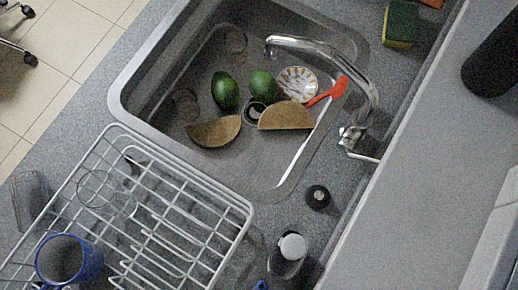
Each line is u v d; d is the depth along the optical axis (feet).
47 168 2.729
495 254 1.487
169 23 3.067
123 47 3.014
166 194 2.662
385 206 1.857
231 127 3.281
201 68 3.558
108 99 2.877
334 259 1.790
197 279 2.493
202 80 3.522
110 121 2.830
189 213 2.621
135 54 2.990
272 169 3.263
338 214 2.605
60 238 2.261
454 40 2.122
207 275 2.499
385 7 3.089
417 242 1.805
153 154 2.750
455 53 2.098
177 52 3.136
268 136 3.352
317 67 3.525
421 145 1.946
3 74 6.282
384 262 1.780
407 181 1.892
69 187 2.686
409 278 1.758
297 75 3.491
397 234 1.817
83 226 2.529
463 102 2.012
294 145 3.324
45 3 6.684
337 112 2.820
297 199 2.639
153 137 2.782
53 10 6.639
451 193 1.871
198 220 2.530
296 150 3.310
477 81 1.942
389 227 1.827
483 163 1.913
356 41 2.994
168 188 2.674
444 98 2.020
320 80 3.505
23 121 6.031
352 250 1.798
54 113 6.064
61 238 2.268
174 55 3.128
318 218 2.599
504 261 1.461
